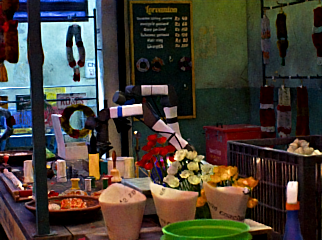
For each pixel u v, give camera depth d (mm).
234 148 2439
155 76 6627
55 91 8863
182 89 6712
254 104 6817
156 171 2479
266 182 2215
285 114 5708
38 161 2481
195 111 6753
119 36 6520
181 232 1489
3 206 3436
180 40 6682
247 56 6909
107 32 6489
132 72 6552
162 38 6629
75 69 6300
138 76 6579
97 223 2689
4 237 4226
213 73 6813
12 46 2642
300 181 2012
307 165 1989
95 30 6387
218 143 6413
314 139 2591
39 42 2461
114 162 3751
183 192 1751
